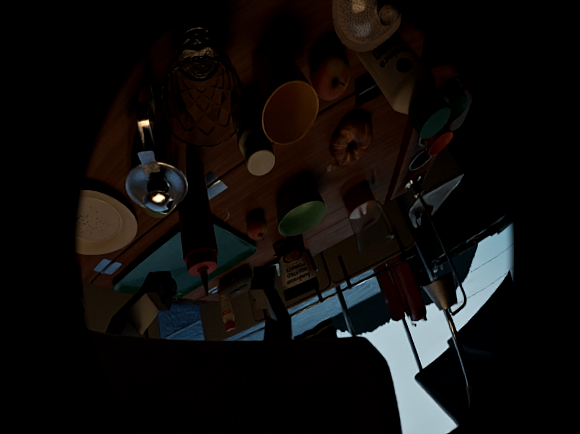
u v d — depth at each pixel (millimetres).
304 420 67
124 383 75
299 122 269
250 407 70
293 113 274
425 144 496
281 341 87
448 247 2547
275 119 272
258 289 115
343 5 181
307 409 69
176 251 549
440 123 224
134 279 575
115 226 373
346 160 456
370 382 71
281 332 96
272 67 216
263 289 114
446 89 361
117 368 79
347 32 210
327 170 518
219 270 753
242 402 71
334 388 72
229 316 962
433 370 2342
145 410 69
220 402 72
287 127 273
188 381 76
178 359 82
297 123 270
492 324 2391
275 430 65
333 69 250
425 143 494
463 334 2826
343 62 248
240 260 734
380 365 75
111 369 78
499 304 2771
